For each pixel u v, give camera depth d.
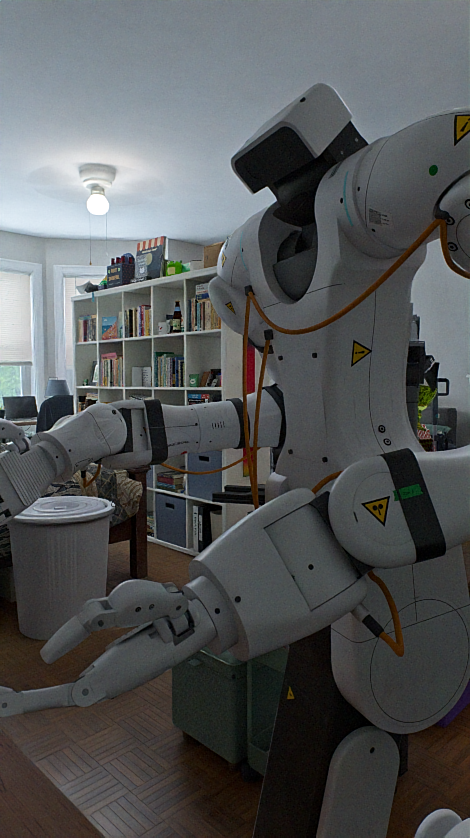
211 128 3.665
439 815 0.900
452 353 5.509
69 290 6.567
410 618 0.585
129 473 3.372
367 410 0.610
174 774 1.702
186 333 3.747
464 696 2.027
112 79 3.064
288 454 0.686
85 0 2.427
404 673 0.586
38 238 6.402
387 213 0.481
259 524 0.435
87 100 3.293
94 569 2.646
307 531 0.438
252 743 1.635
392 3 2.454
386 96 3.260
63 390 6.118
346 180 0.513
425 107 3.393
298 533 0.436
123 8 2.480
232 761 1.676
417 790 1.632
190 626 0.382
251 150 0.607
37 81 3.082
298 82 3.103
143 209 5.395
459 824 0.889
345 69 2.974
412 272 0.576
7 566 2.883
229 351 3.511
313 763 0.623
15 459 0.757
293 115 0.547
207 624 0.397
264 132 0.576
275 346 0.676
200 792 1.627
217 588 0.413
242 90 3.186
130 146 3.942
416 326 1.886
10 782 0.406
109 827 1.501
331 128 0.560
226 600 0.406
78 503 2.790
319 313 0.581
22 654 2.453
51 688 0.351
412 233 0.485
